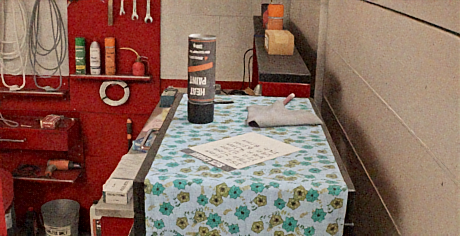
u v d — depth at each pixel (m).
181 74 3.634
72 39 3.582
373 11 1.348
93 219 3.832
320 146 1.175
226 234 0.974
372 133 1.323
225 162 1.063
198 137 1.211
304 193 0.954
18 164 3.871
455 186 0.781
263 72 1.681
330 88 1.992
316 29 2.204
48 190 3.916
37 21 3.532
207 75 1.271
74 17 3.540
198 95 1.281
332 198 0.954
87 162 3.840
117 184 1.909
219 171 1.022
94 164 3.841
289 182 0.972
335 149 1.161
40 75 3.579
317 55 2.157
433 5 0.903
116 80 3.609
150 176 0.979
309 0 2.469
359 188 1.439
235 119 1.354
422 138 0.946
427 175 0.909
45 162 3.836
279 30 2.129
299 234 0.968
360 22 1.502
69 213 3.914
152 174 0.994
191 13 3.520
